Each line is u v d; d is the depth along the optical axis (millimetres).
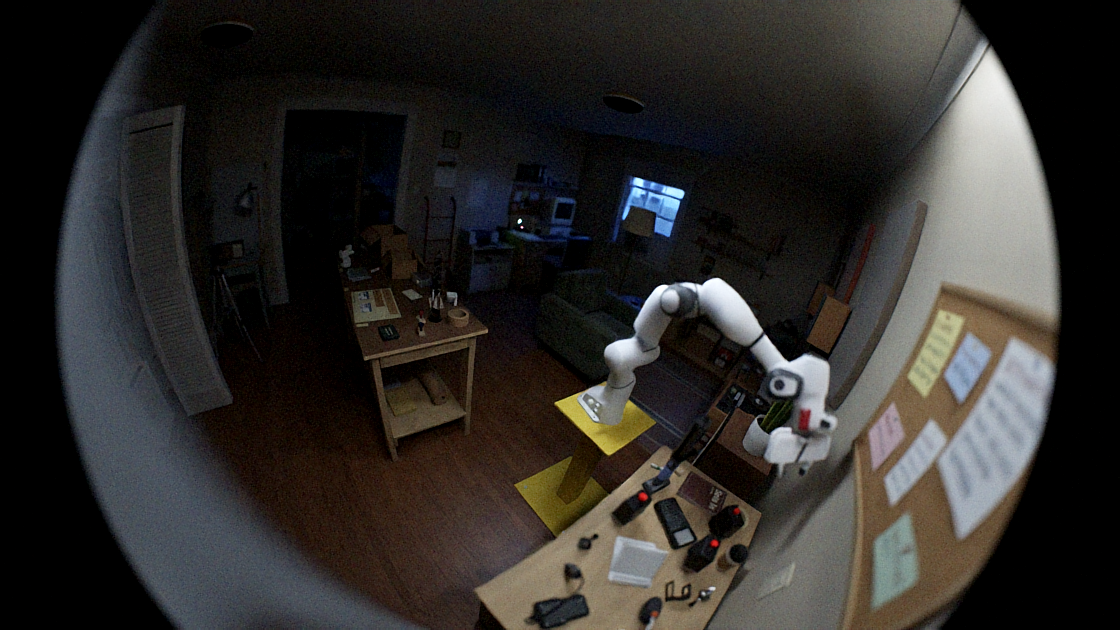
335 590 79
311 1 566
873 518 223
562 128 4075
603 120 3171
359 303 1417
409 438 1680
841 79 580
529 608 464
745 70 940
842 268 1708
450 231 3706
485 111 3202
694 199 3481
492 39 1298
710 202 3334
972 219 178
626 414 1284
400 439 1649
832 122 935
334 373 1938
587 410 1252
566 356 2644
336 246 4234
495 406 2164
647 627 428
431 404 1718
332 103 1988
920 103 330
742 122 1644
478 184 3659
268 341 1914
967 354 156
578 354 2533
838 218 2220
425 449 1646
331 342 2235
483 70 1933
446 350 1426
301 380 1735
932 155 361
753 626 281
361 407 1760
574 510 1486
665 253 3972
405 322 1385
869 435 406
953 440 126
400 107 2505
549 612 432
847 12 271
